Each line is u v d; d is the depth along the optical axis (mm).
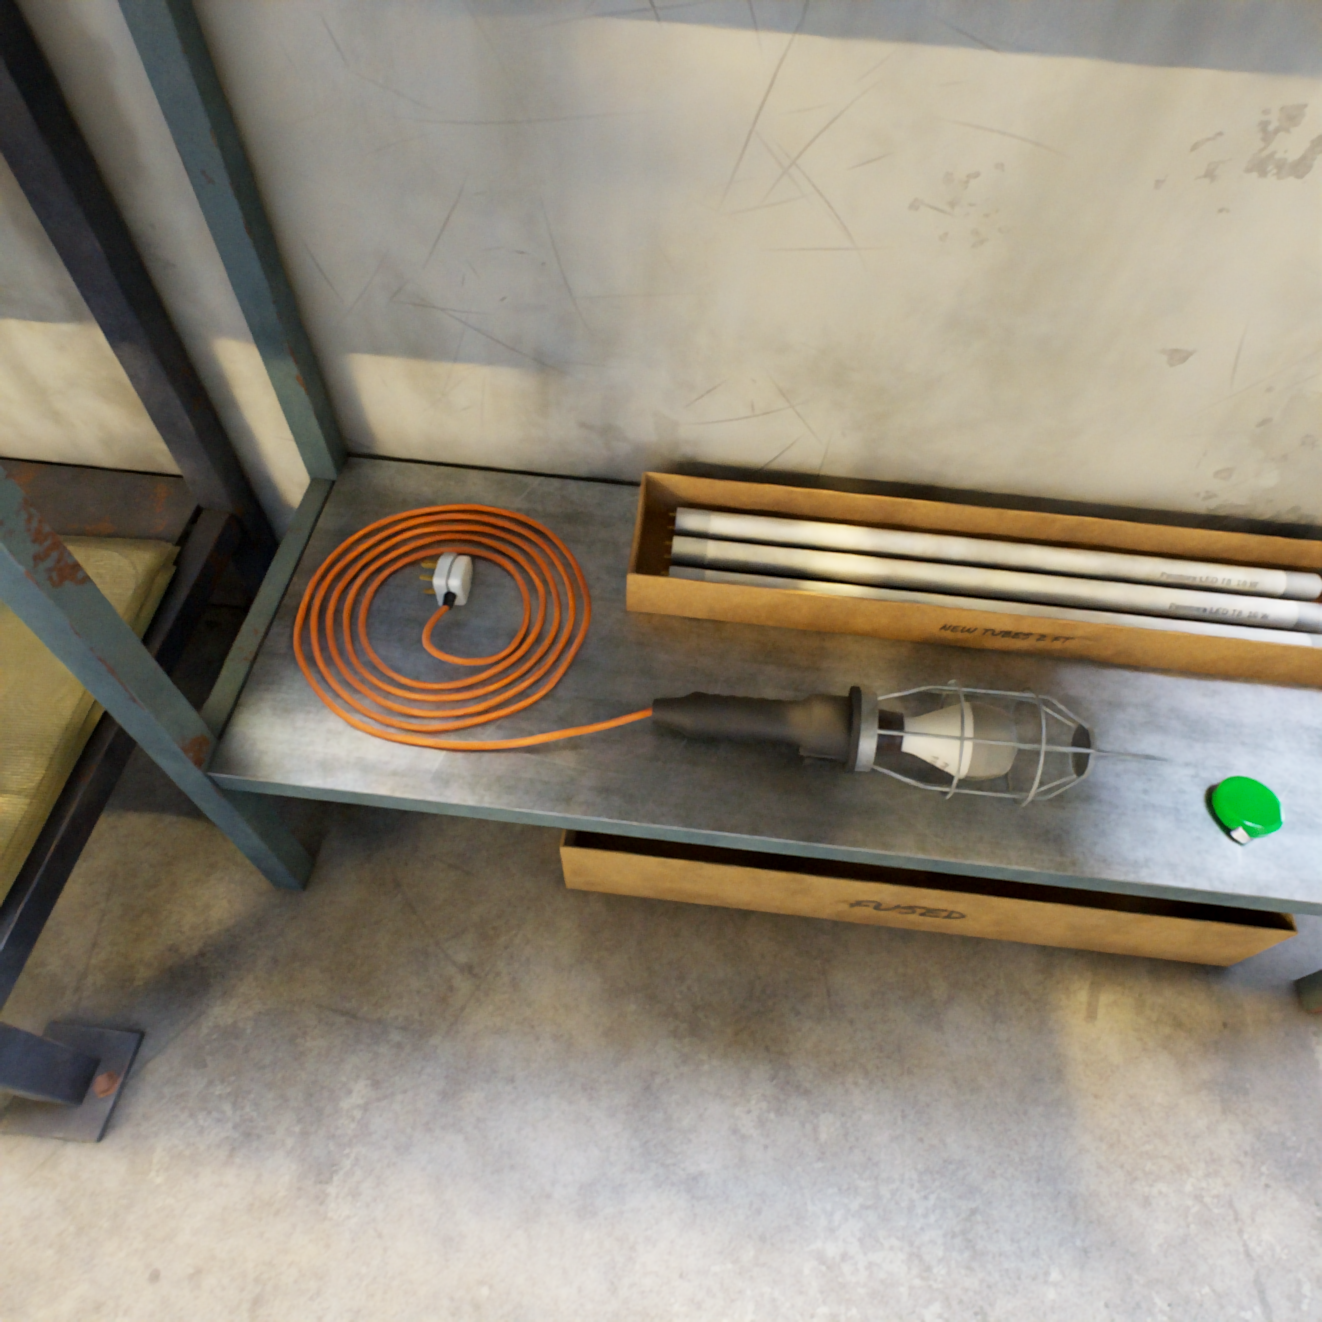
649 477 801
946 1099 794
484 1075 792
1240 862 656
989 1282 718
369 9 555
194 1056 793
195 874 888
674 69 564
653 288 693
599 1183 748
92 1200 728
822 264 662
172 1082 780
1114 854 656
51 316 781
